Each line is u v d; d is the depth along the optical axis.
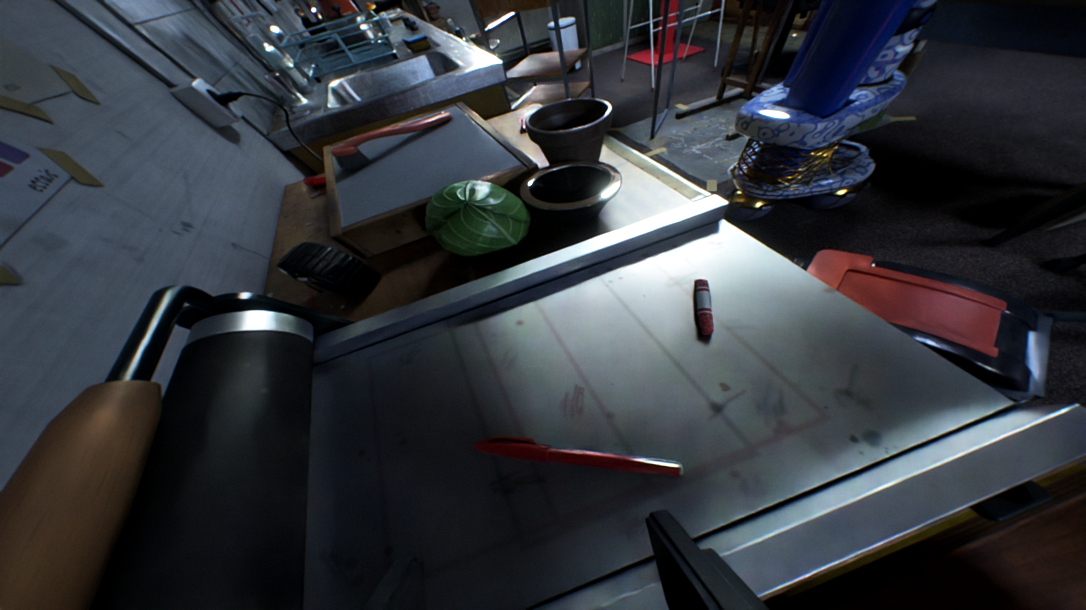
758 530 0.150
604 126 0.362
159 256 0.326
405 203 0.381
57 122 0.312
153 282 0.306
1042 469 0.140
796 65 0.944
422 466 0.211
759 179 1.170
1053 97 1.526
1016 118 1.481
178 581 0.122
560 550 0.170
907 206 1.272
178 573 0.123
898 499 0.143
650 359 0.229
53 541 0.101
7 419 0.188
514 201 0.319
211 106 0.514
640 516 0.173
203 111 0.516
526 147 0.537
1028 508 0.162
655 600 0.136
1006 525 0.229
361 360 0.277
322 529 0.198
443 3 2.792
